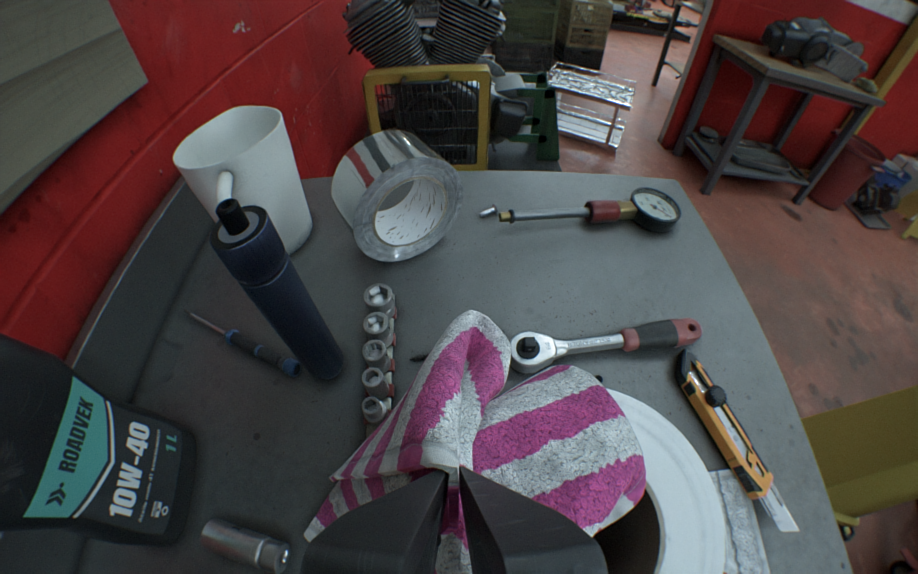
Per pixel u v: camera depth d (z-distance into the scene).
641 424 0.170
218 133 0.339
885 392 1.033
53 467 0.128
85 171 0.246
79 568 0.193
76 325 0.244
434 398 0.153
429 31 0.830
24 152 0.177
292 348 0.252
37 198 0.201
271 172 0.311
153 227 0.326
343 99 1.044
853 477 0.599
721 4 1.321
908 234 1.588
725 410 0.258
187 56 0.362
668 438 0.164
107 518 0.157
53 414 0.136
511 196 0.447
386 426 0.197
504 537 0.065
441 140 0.989
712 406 0.260
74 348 0.234
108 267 0.282
